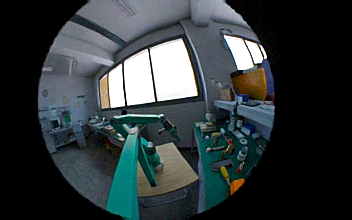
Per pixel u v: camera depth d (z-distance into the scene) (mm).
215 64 831
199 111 1131
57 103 875
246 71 318
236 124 492
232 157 188
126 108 1800
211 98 937
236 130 398
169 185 241
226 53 679
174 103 1305
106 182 443
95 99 2752
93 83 2815
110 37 927
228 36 612
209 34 733
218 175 142
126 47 1667
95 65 1967
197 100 1134
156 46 1506
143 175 348
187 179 256
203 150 412
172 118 1342
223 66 767
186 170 340
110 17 529
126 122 395
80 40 593
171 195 345
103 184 377
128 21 809
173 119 1336
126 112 1128
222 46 681
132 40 1485
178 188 202
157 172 376
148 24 1021
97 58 1303
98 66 2132
